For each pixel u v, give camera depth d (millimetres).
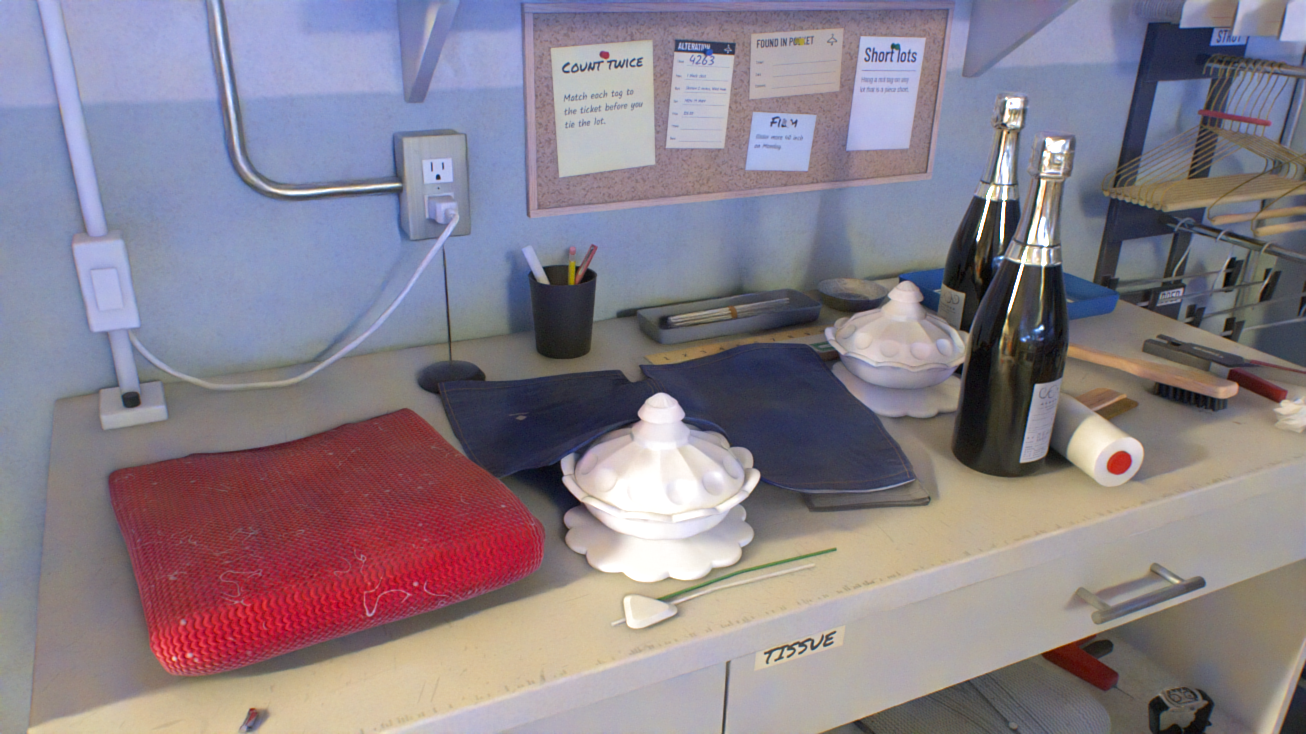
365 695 672
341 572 712
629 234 1320
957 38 1430
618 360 1210
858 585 799
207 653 658
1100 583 975
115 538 836
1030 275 894
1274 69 1515
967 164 1527
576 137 1225
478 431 1021
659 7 1206
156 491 837
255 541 732
